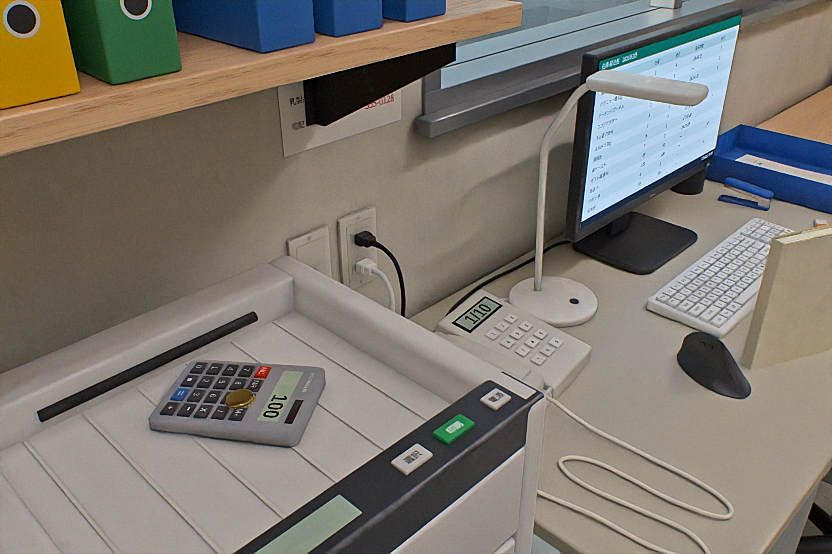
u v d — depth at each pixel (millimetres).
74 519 615
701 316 1218
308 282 857
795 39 2105
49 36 480
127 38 516
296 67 607
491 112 1187
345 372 784
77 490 643
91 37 516
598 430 987
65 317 833
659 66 1261
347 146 1044
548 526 874
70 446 690
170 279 914
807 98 2309
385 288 1209
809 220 1569
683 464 959
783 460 963
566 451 981
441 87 1137
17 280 781
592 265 1410
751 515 885
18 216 759
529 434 683
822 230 1067
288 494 637
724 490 920
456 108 1149
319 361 801
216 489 643
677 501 897
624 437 1003
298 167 995
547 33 1452
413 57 819
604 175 1256
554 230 1525
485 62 1264
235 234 960
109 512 622
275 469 663
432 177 1196
